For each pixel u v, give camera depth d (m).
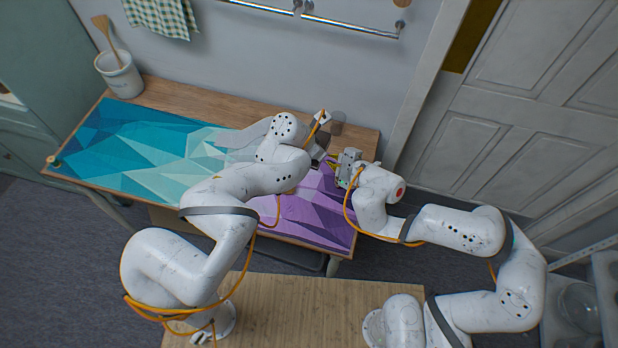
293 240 1.202
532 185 1.672
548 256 2.009
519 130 1.398
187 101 1.496
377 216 0.832
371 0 1.021
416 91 1.244
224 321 1.019
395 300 0.865
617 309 1.384
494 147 1.525
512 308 0.656
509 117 1.356
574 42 1.063
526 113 1.319
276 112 1.490
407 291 1.172
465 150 1.589
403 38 1.097
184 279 0.573
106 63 1.429
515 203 1.832
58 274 1.836
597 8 0.968
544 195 1.704
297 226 1.226
